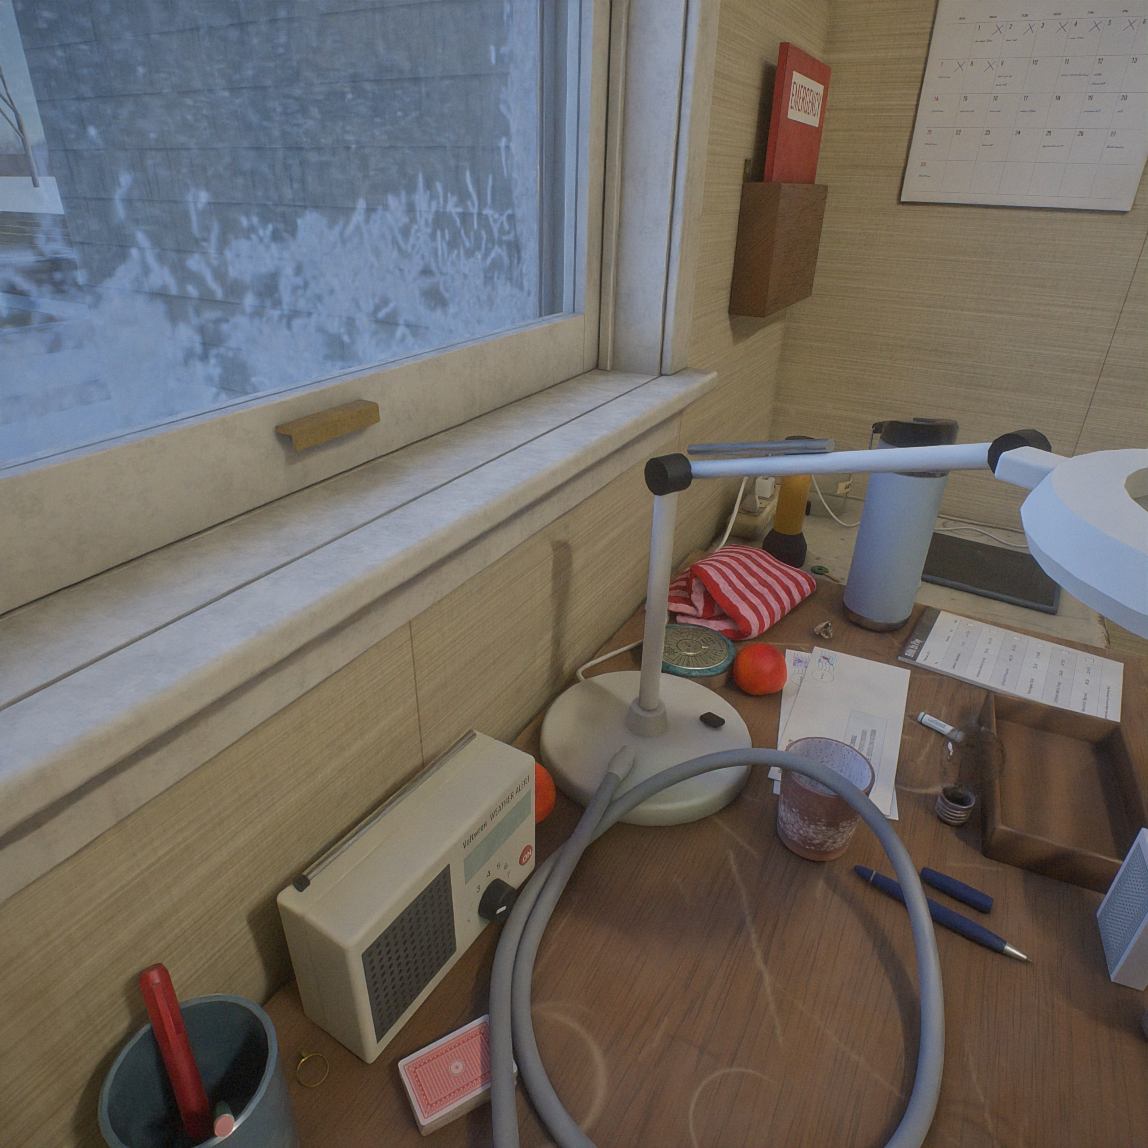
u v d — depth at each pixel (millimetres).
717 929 541
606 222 791
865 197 1163
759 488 1241
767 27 884
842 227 1195
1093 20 952
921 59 1060
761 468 516
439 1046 447
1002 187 1068
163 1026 368
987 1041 471
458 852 472
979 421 1211
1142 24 931
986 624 915
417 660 566
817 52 1084
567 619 790
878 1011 488
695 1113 432
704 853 602
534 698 766
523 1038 455
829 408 1318
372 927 412
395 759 572
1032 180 1048
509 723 729
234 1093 425
